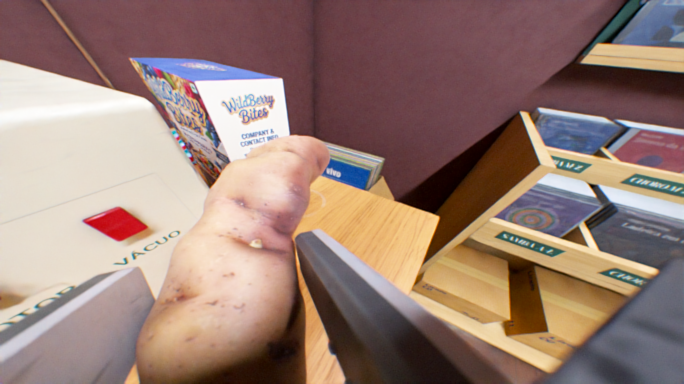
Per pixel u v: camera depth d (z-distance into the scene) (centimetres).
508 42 49.4
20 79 8.9
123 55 36.8
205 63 18.6
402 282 20.8
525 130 42.3
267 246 6.3
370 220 28.0
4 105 6.2
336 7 60.6
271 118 16.6
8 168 6.3
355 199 31.6
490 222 37.7
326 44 69.0
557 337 61.0
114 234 9.2
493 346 80.4
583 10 41.6
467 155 72.6
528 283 78.8
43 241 7.7
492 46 51.1
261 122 16.3
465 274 80.0
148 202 10.2
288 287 5.2
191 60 19.6
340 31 64.4
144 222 10.5
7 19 27.0
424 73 61.7
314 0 62.0
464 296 72.6
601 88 47.6
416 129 74.7
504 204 33.9
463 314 79.9
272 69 62.9
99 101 7.5
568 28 43.9
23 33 28.4
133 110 8.1
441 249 49.8
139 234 10.6
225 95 13.3
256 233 6.2
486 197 40.6
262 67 59.9
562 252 35.0
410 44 58.5
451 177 81.6
